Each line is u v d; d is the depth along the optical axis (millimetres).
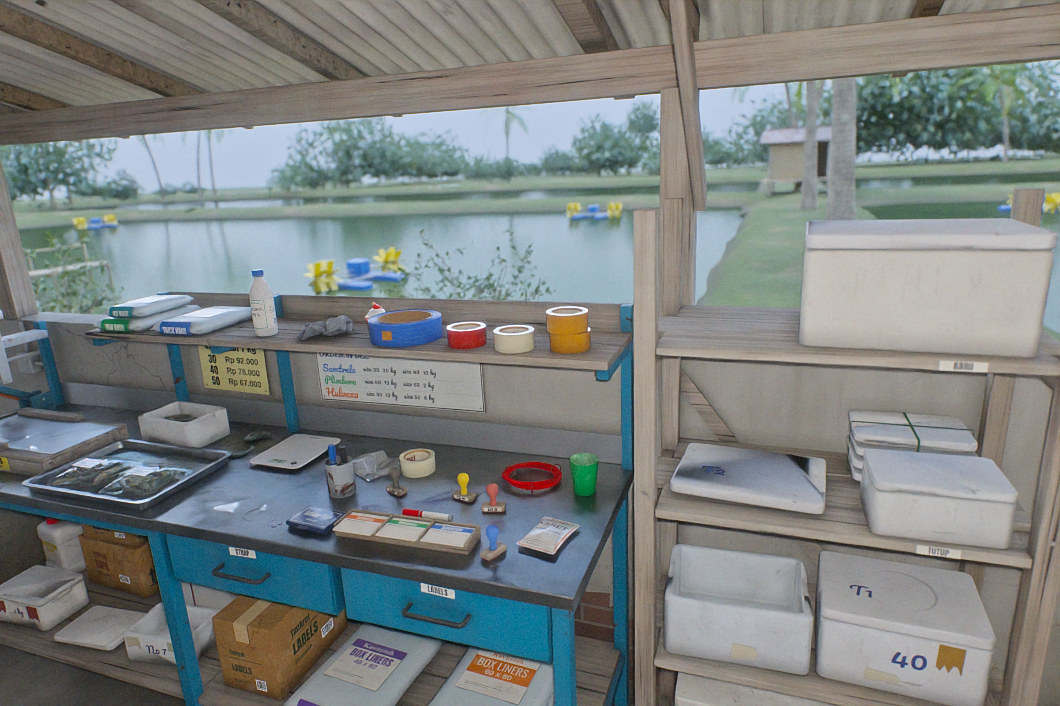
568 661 1431
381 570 1514
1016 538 1312
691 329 1506
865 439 1519
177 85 2329
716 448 1697
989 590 1714
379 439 2208
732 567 1743
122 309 2071
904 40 1503
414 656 1998
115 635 2191
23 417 2378
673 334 1470
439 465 1992
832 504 1471
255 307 1911
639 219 1324
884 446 1527
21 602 2270
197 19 1899
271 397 2387
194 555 1763
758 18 1740
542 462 1926
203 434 2206
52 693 2335
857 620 1443
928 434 1503
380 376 2185
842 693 1464
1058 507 1202
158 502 1835
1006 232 1168
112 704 2273
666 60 1685
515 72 1824
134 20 1898
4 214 2720
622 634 2045
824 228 1362
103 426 2252
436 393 2127
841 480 1577
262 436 2258
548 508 1712
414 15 1767
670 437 1832
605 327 1847
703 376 1824
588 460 1802
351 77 2137
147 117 2296
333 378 2254
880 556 1788
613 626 2150
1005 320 1188
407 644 2046
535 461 1988
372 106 1997
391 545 1575
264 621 1901
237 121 2175
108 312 2087
